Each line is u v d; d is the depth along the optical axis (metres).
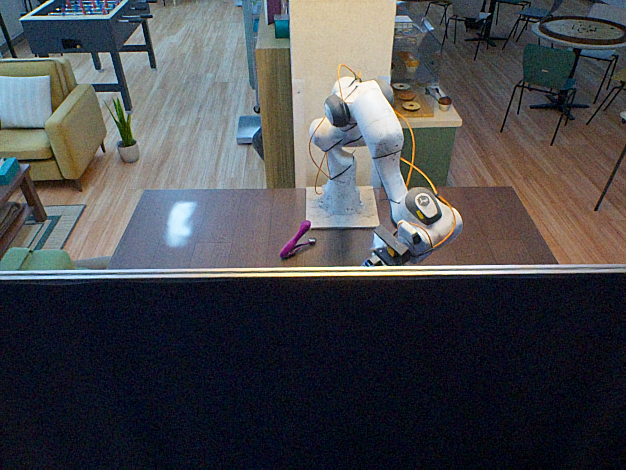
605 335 0.811
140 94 5.209
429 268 0.742
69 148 3.435
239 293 0.737
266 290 0.736
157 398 0.904
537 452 1.053
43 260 1.877
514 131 4.526
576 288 0.742
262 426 0.967
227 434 0.973
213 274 0.731
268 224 1.956
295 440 1.008
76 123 3.536
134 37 6.817
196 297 0.736
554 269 0.747
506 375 0.872
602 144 4.326
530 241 1.873
